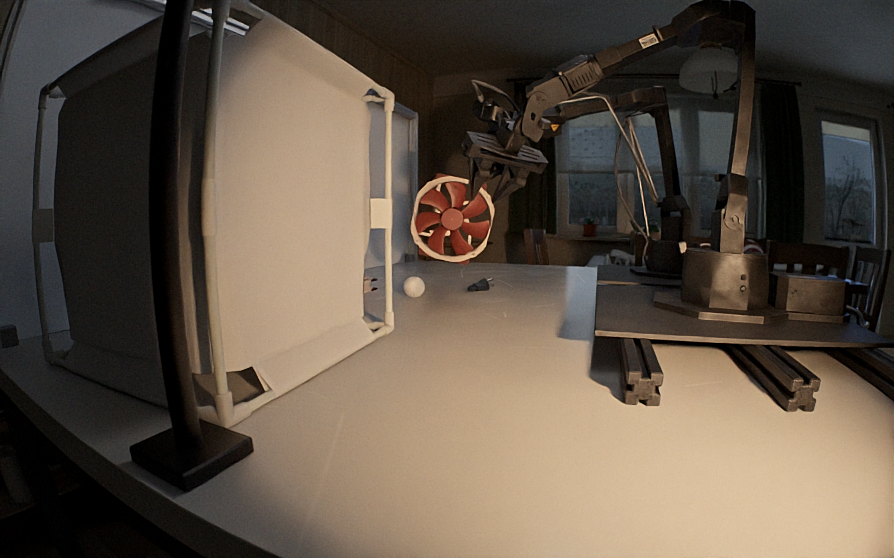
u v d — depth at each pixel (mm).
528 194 4078
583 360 454
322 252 442
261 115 331
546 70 3920
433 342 533
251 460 245
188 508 188
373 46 3296
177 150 214
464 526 192
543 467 246
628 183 3884
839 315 424
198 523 184
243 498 204
